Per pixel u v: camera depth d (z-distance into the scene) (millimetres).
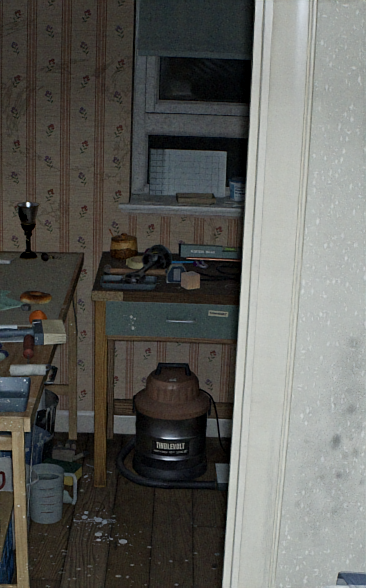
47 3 3915
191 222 4317
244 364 1683
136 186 4452
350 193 1524
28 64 4028
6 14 3934
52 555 3819
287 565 1807
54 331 3382
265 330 1610
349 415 1683
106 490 4261
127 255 4237
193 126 4332
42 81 4060
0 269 4109
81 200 4281
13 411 2909
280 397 1653
